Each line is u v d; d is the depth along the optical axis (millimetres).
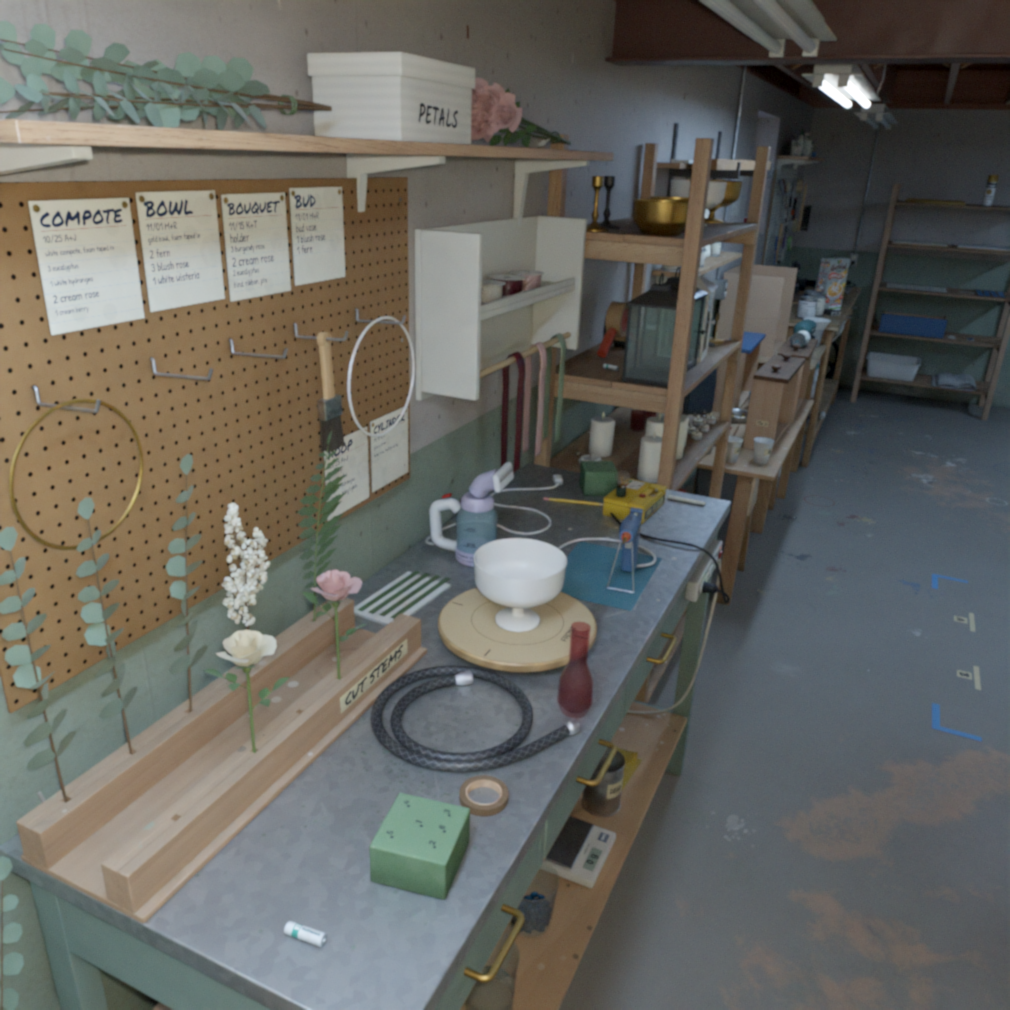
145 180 1079
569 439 2848
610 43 2490
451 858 1030
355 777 1227
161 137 851
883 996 1922
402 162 1428
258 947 962
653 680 2812
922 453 5603
